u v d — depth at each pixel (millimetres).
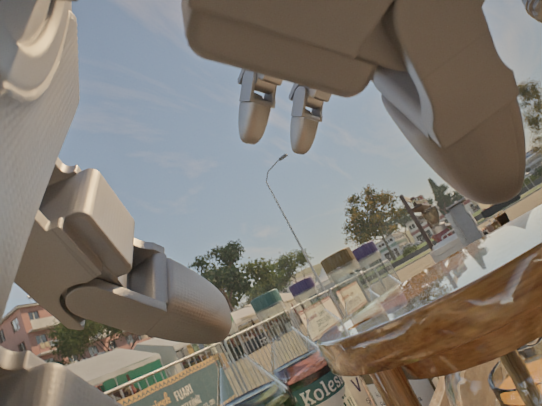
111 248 96
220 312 129
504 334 79
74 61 76
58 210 92
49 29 51
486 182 66
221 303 132
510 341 78
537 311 77
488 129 57
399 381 96
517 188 71
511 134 58
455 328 70
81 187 96
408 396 95
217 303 130
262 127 314
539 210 125
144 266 125
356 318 124
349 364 92
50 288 96
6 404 55
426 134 58
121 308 105
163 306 111
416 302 85
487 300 68
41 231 84
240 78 314
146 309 108
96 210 94
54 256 90
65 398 57
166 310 111
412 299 95
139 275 123
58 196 97
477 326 68
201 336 124
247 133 310
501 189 69
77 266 93
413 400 95
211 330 125
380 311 107
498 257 80
